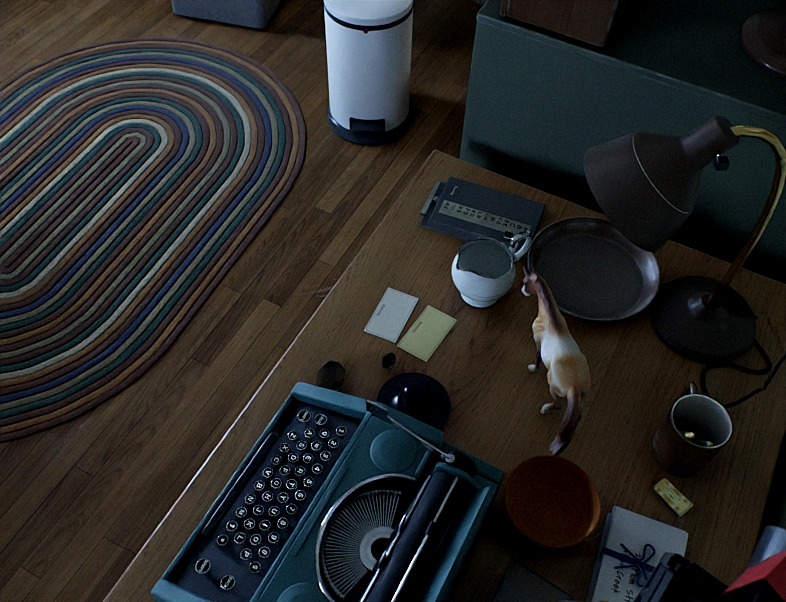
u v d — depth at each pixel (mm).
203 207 2325
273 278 2184
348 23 2221
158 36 2803
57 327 2051
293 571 862
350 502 931
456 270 1161
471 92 1379
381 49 2283
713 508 1034
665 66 1198
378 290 1222
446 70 2762
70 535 1737
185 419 1917
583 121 1313
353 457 945
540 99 1321
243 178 2400
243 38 2818
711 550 1001
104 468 1833
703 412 1049
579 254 1277
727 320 1179
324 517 900
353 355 1150
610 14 1155
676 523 1020
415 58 2794
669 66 1199
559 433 1024
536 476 1024
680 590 630
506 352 1165
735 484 1056
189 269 2182
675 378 1151
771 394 1142
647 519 1003
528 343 1176
